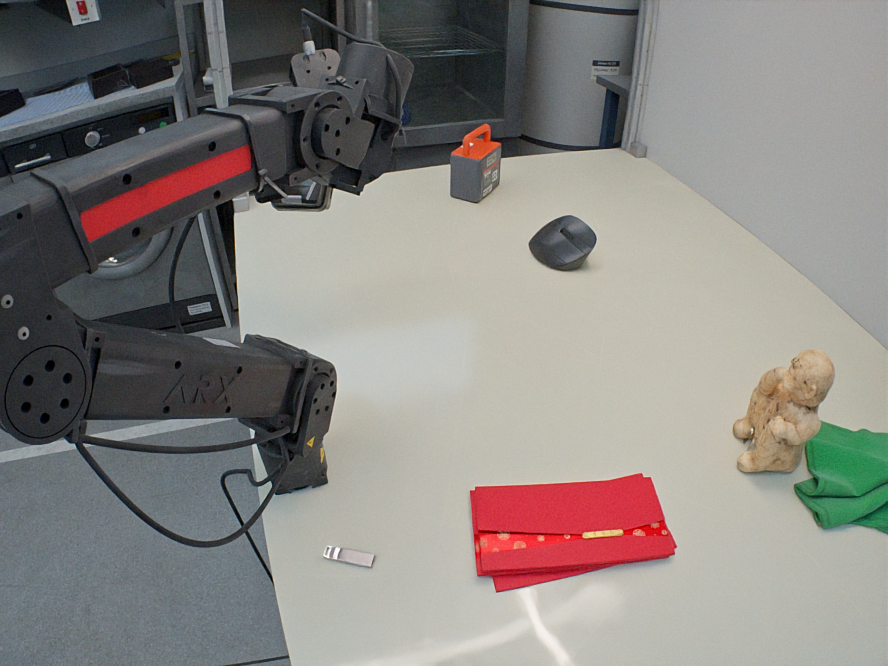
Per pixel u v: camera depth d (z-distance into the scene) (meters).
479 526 0.471
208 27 0.754
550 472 0.535
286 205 0.599
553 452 0.554
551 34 1.798
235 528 1.357
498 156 0.970
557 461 0.545
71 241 0.227
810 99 0.707
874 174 0.635
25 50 1.575
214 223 1.819
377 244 0.857
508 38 1.613
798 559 0.440
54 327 0.217
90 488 1.408
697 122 0.980
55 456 1.484
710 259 0.844
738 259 0.848
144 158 0.254
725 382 0.629
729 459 0.539
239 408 0.389
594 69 1.843
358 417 0.588
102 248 0.246
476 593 0.437
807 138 0.738
